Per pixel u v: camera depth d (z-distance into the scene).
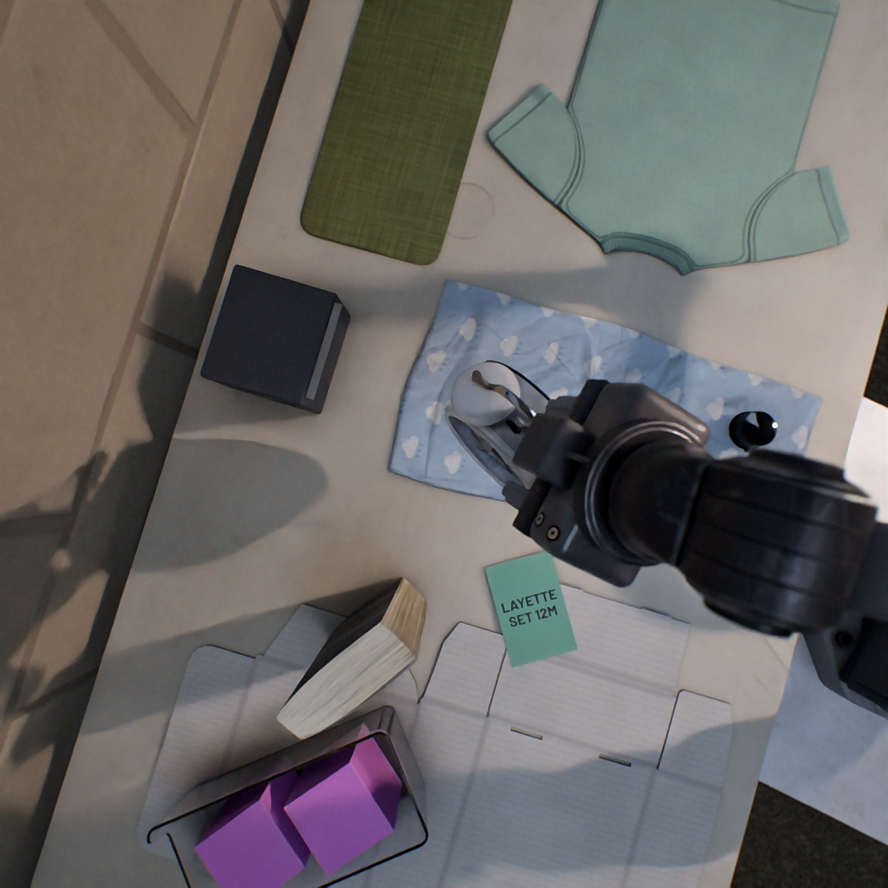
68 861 0.573
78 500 0.514
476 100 0.600
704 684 0.578
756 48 0.599
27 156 0.361
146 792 0.576
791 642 0.580
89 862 0.573
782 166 0.593
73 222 0.413
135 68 0.431
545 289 0.594
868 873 1.289
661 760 0.573
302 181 0.599
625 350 0.589
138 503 0.615
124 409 0.541
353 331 0.593
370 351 0.592
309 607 0.579
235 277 0.520
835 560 0.153
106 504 0.557
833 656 0.655
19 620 0.483
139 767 0.577
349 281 0.595
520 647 0.576
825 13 0.598
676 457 0.204
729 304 0.593
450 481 0.584
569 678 0.576
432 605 0.582
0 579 0.447
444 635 0.581
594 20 0.602
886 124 0.600
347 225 0.595
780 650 0.579
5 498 0.426
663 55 0.599
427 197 0.596
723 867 0.571
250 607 0.582
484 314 0.591
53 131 0.374
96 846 0.574
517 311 0.591
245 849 0.491
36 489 0.455
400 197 0.596
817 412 0.588
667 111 0.596
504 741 0.574
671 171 0.594
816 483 0.155
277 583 0.583
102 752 0.577
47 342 0.422
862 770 0.695
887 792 0.694
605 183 0.594
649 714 0.574
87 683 0.618
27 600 0.485
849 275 0.594
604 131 0.596
